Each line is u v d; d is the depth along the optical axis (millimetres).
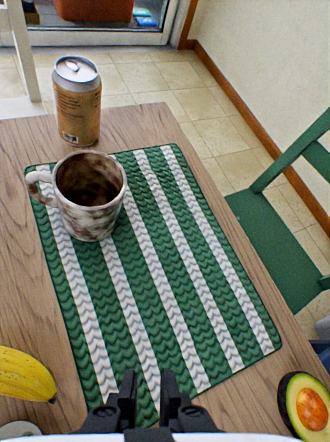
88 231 319
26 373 248
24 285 313
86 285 328
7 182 368
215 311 354
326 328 1133
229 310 360
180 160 464
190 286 362
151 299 341
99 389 281
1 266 316
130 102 1611
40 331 295
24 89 1447
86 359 291
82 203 371
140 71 1781
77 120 369
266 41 1514
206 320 345
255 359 338
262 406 315
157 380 299
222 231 419
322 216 1500
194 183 448
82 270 336
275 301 386
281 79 1499
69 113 359
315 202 1518
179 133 501
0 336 283
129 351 306
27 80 768
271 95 1588
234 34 1701
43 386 250
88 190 370
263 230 821
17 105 808
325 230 1508
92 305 319
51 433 257
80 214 280
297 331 373
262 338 353
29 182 295
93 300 322
